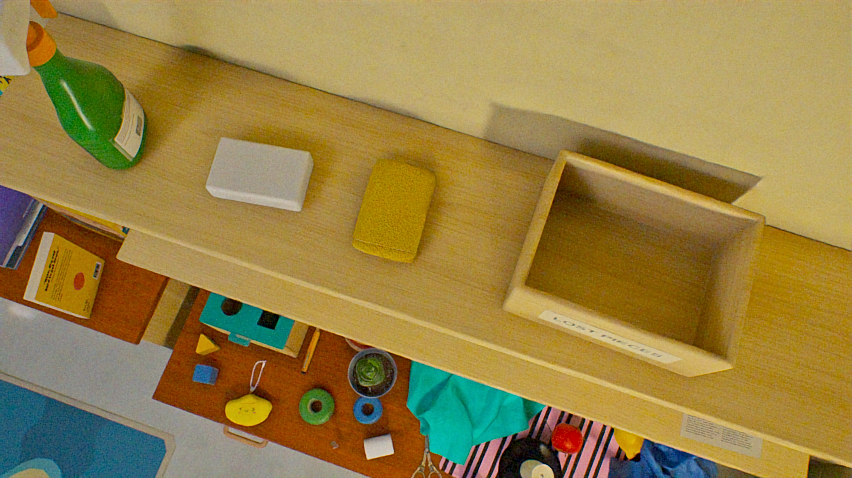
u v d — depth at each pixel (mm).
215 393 1343
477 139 671
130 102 628
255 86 689
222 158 631
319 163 661
